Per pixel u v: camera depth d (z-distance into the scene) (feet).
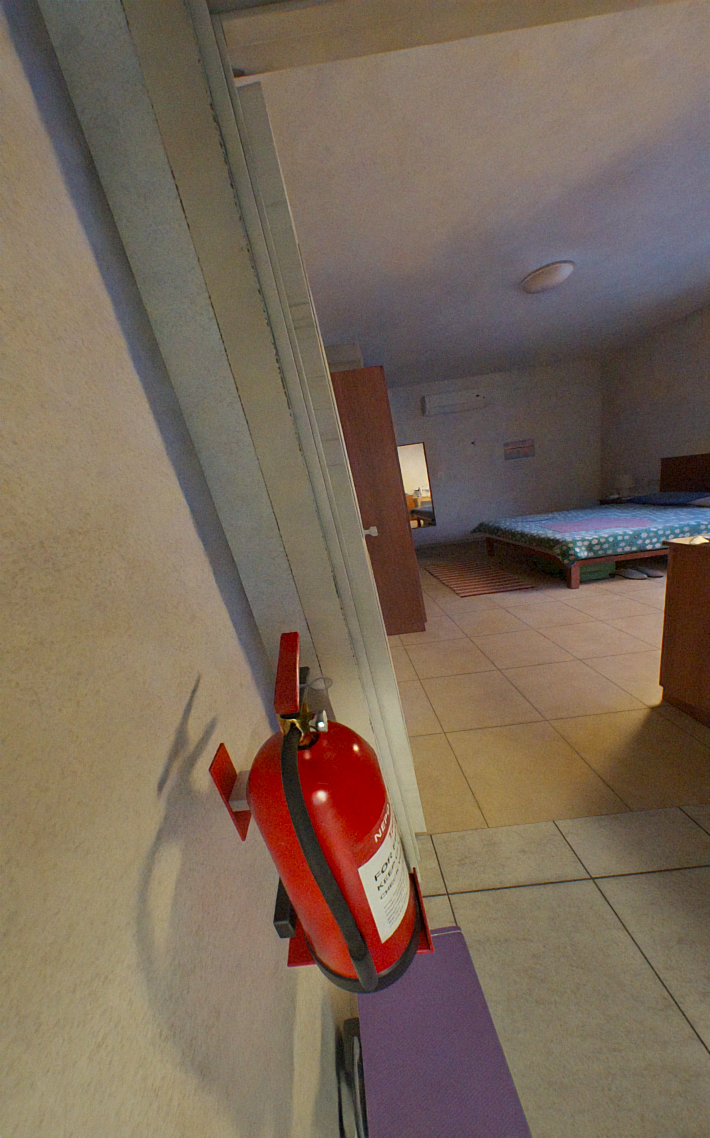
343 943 1.197
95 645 0.807
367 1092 1.356
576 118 4.062
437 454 15.315
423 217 5.265
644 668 5.226
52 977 0.557
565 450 15.361
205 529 1.632
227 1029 0.945
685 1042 1.918
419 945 1.392
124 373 1.234
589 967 2.249
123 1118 0.615
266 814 1.068
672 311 10.370
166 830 0.895
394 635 7.565
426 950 1.375
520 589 9.263
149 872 0.806
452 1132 1.249
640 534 8.148
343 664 2.121
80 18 1.266
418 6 1.422
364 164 4.267
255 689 1.785
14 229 0.868
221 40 1.403
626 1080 1.827
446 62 3.333
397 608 7.370
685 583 3.841
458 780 3.759
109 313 1.230
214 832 1.108
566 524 10.248
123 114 1.350
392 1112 1.305
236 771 1.359
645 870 2.724
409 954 1.331
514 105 3.818
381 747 2.385
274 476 1.758
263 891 1.344
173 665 1.103
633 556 8.525
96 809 0.708
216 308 1.525
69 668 0.724
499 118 3.937
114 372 1.170
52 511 0.777
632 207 5.684
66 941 0.591
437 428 14.972
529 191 5.050
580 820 3.168
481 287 7.504
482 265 6.706
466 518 16.256
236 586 1.872
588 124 4.156
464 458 15.391
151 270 1.509
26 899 0.547
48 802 0.616
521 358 12.870
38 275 0.914
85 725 0.729
